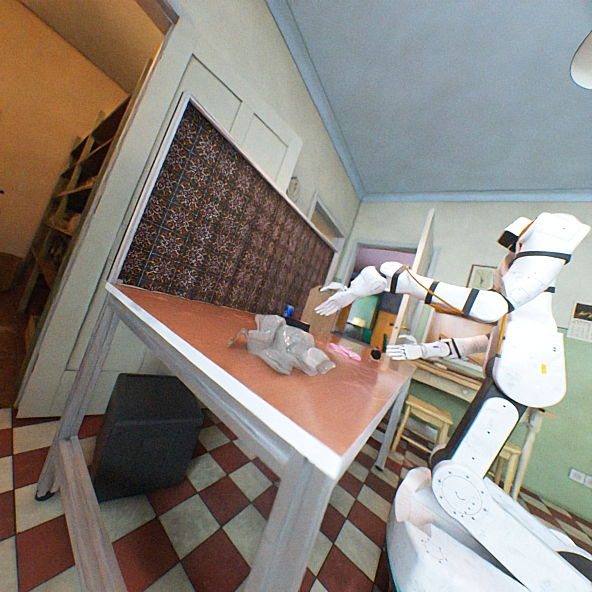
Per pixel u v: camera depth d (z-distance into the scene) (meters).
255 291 1.378
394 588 0.592
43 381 0.962
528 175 2.101
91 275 1.011
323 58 1.725
